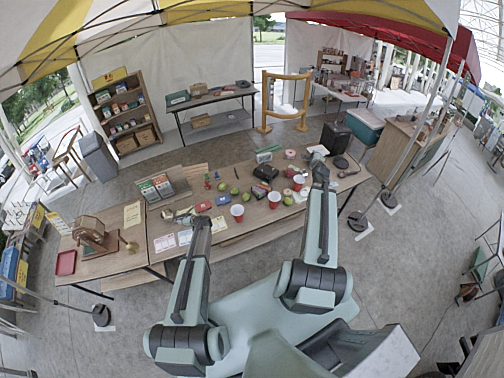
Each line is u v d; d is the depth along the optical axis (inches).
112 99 77.28
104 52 64.32
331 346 13.08
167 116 117.83
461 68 22.38
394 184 77.67
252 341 13.24
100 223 33.59
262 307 17.42
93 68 67.20
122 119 97.63
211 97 98.02
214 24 83.37
